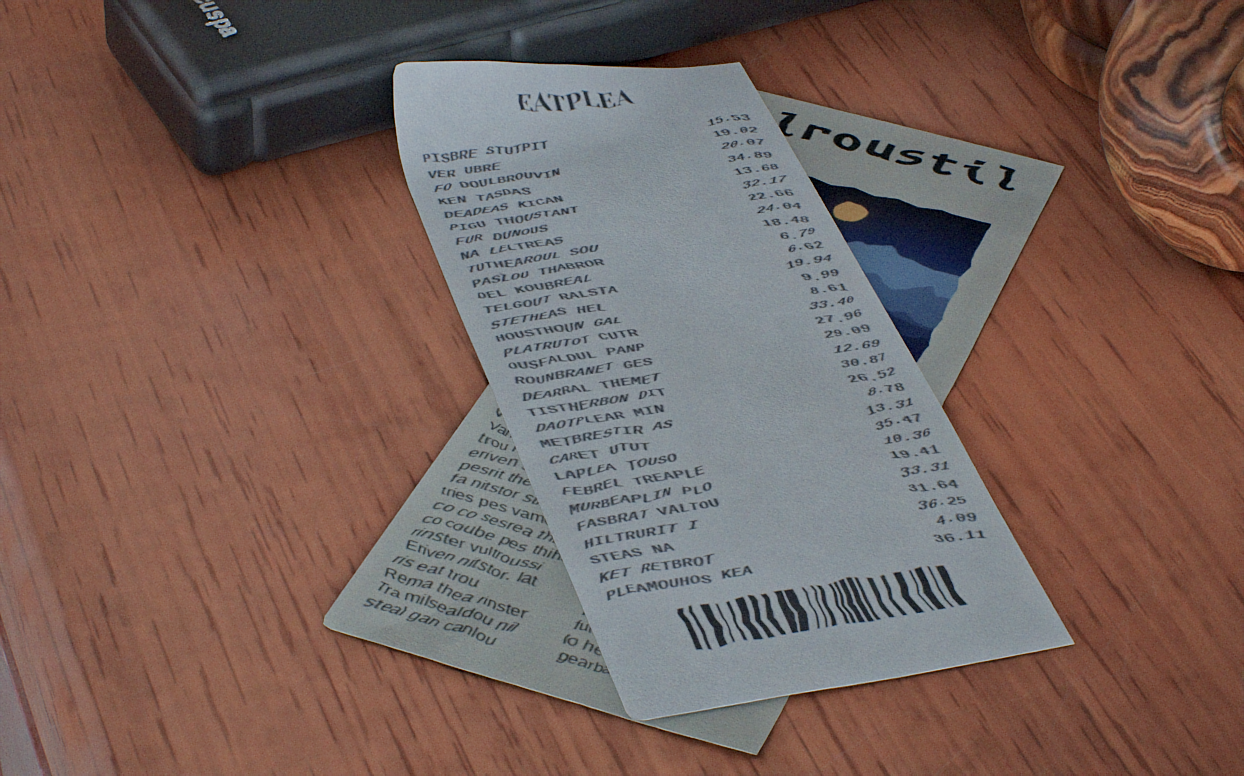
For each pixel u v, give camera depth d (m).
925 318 0.538
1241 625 0.482
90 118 0.577
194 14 0.566
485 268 0.544
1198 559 0.493
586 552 0.488
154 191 0.560
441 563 0.486
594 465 0.504
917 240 0.555
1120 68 0.537
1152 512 0.502
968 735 0.462
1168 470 0.510
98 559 0.485
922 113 0.587
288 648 0.471
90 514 0.493
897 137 0.580
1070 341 0.535
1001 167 0.573
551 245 0.550
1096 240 0.558
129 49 0.578
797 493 0.501
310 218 0.555
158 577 0.482
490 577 0.484
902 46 0.605
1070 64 0.589
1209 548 0.495
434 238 0.551
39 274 0.540
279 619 0.476
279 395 0.517
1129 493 0.505
